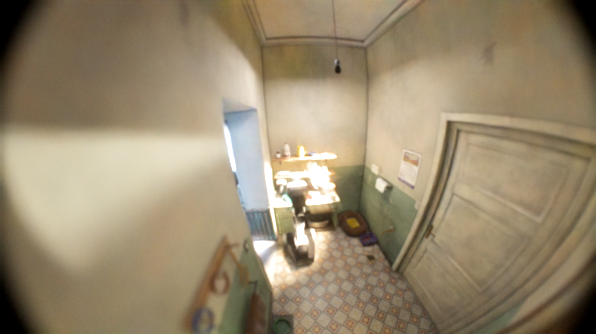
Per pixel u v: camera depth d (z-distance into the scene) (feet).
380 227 6.995
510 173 1.515
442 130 3.140
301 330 3.542
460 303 2.106
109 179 0.602
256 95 5.439
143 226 0.859
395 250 5.527
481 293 1.624
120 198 0.682
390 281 4.962
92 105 0.428
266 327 3.301
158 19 0.750
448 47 2.210
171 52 1.092
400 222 5.358
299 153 7.719
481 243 2.063
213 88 2.204
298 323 3.799
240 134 5.944
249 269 3.222
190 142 1.676
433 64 2.892
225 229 2.451
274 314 4.130
